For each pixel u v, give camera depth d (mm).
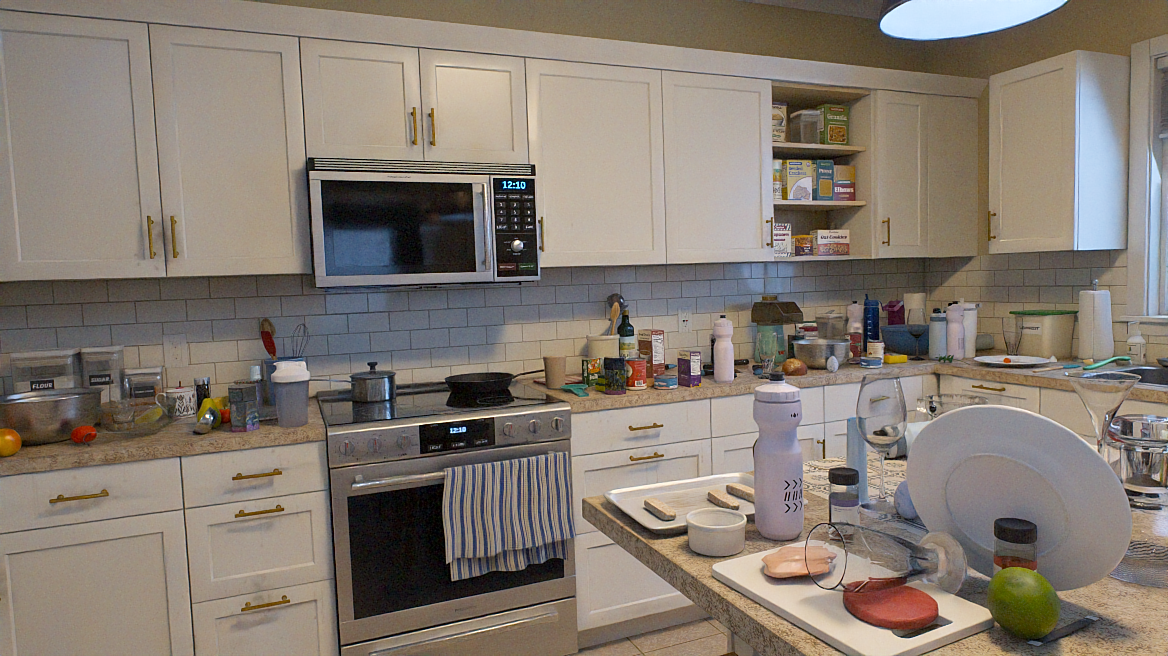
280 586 2119
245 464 2066
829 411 2879
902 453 1546
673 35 3231
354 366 2766
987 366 2948
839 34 3587
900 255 3384
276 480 2100
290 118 2345
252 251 2328
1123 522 807
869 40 3662
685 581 1014
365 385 2543
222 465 2043
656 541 1126
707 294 3358
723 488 1382
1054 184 2885
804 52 3511
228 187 2292
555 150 2709
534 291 3031
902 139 3363
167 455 1982
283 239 2362
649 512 1256
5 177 2065
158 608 2006
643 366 2622
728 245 3024
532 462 2289
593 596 2524
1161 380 2730
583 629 2507
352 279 2363
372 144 2454
